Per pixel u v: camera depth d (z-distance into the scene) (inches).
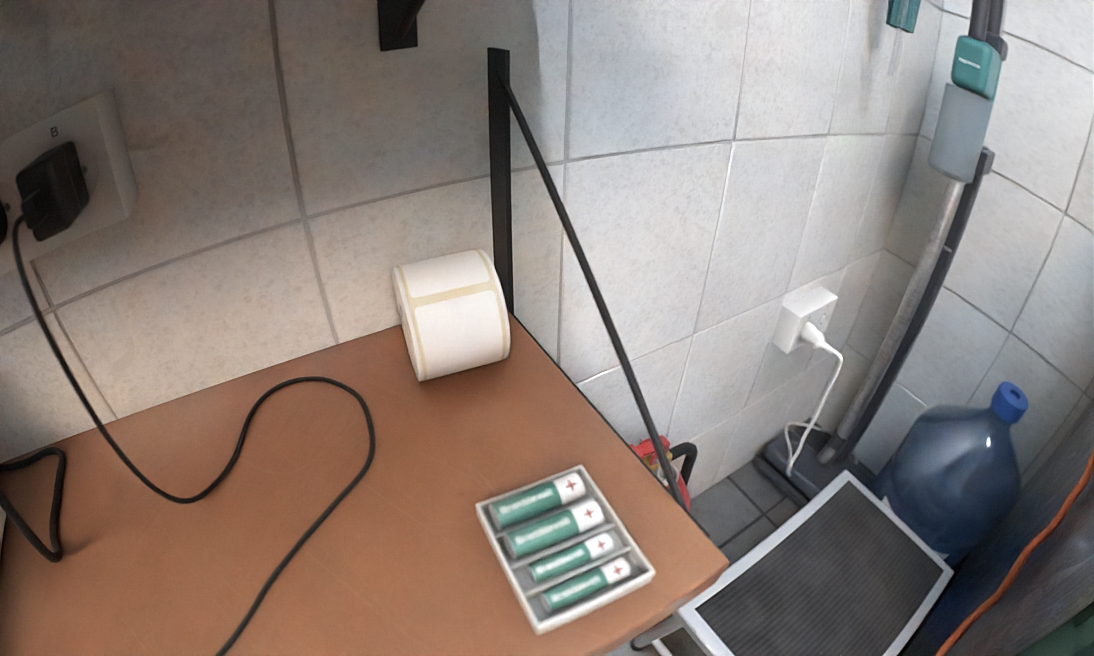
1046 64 16.59
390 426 11.62
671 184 17.83
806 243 25.88
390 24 9.84
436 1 10.24
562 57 12.84
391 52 10.47
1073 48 14.16
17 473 8.25
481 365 12.98
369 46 10.10
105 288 9.21
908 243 31.65
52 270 7.94
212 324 11.56
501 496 9.65
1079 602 7.65
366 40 9.97
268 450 10.68
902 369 34.91
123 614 6.43
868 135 23.90
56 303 8.35
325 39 9.44
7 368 7.83
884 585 21.06
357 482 10.13
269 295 12.16
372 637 7.41
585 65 13.34
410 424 11.71
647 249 19.08
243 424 11.26
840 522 24.88
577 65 13.22
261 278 11.78
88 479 8.91
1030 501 20.88
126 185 7.83
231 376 12.66
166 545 8.08
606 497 10.21
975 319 27.74
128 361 10.43
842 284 32.22
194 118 8.68
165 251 9.82
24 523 5.04
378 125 11.38
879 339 36.47
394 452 10.98
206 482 9.66
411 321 11.07
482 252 12.49
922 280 26.96
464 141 12.88
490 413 12.11
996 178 23.31
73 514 7.94
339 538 9.03
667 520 9.72
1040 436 23.48
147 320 10.31
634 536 9.43
